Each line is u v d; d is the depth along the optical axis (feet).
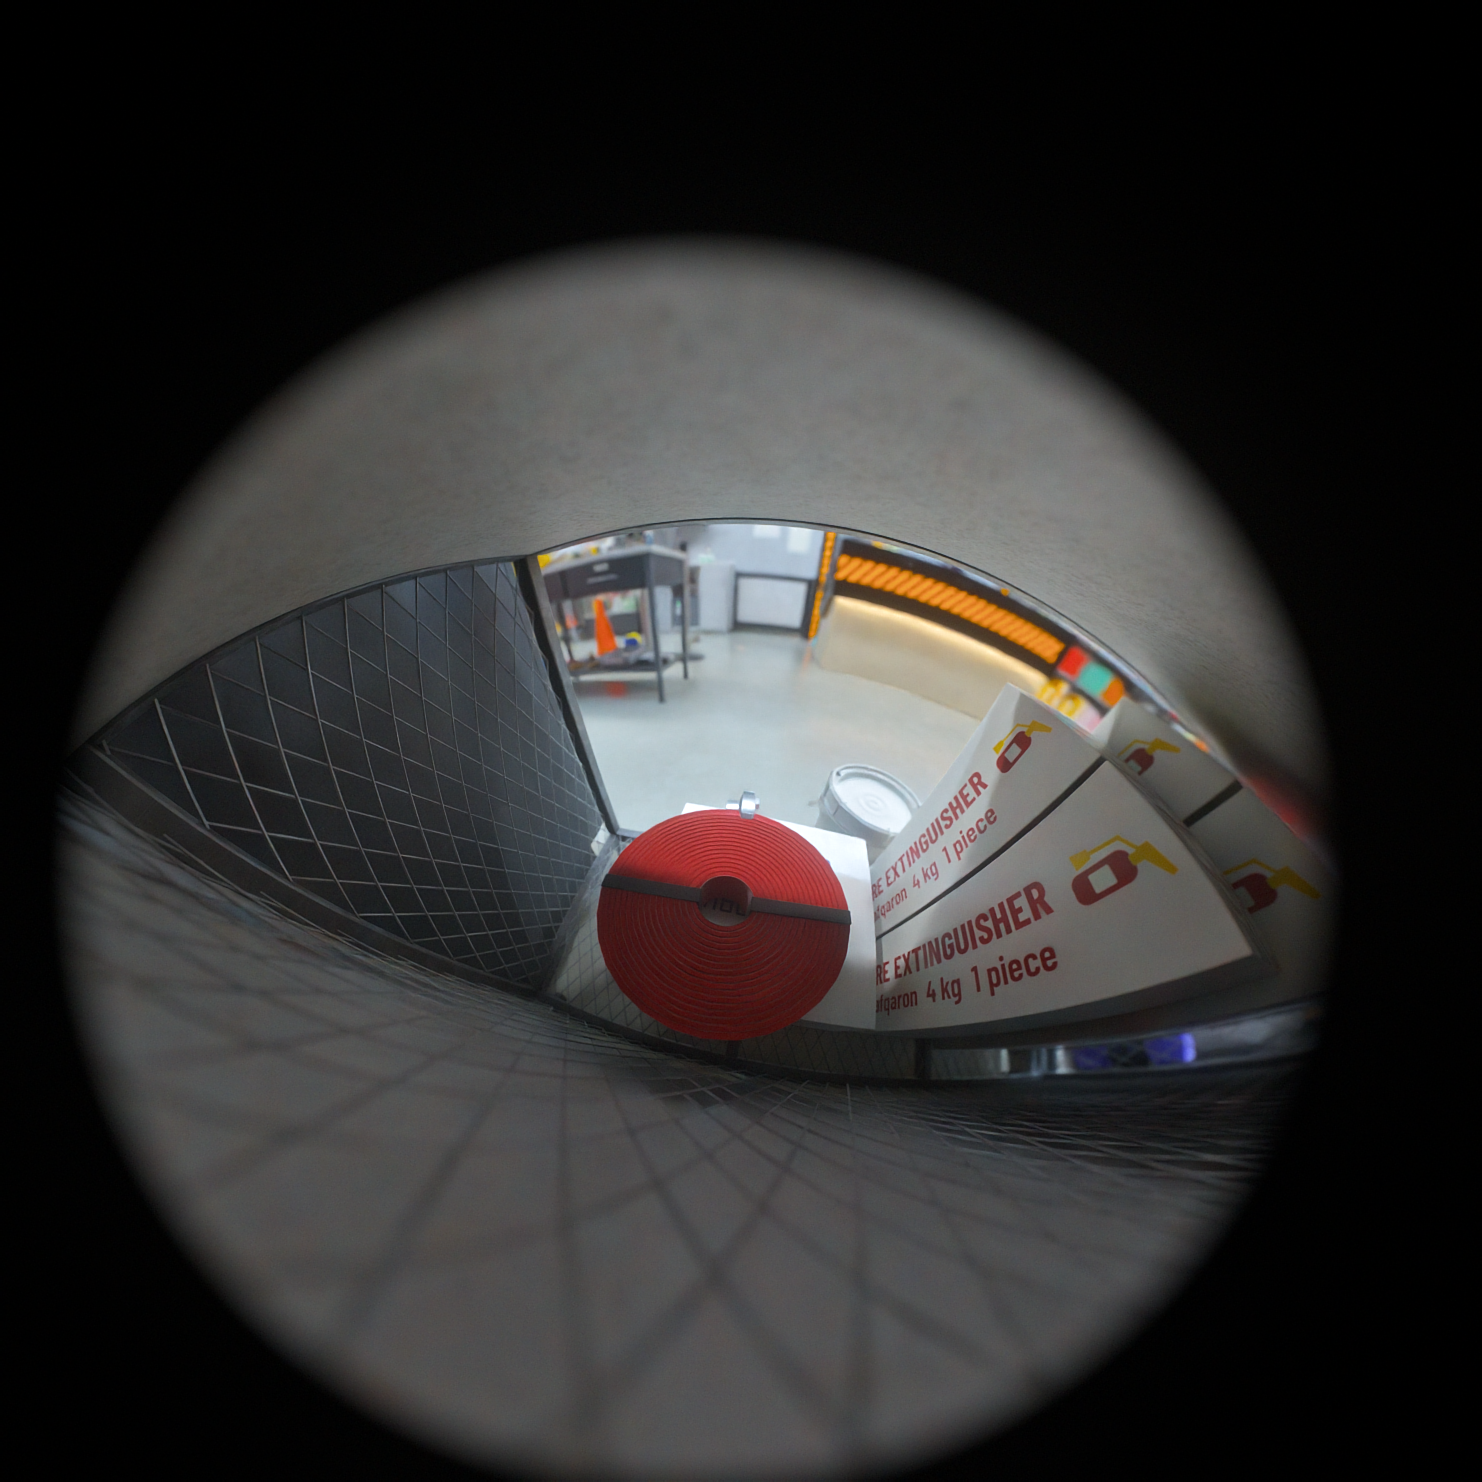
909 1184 0.270
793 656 6.997
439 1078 0.300
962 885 0.775
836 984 1.031
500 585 0.698
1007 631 3.212
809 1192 0.281
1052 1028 0.512
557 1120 0.366
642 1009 0.823
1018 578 0.257
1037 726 0.447
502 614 0.786
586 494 0.250
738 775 3.116
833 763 3.318
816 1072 1.149
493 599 0.708
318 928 0.320
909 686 5.667
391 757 0.605
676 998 0.845
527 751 1.269
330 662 0.307
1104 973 0.232
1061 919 0.368
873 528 0.351
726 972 0.890
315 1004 0.218
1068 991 0.305
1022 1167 0.211
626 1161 0.309
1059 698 5.221
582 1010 1.359
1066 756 0.364
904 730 4.167
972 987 0.617
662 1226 0.179
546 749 1.408
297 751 0.309
